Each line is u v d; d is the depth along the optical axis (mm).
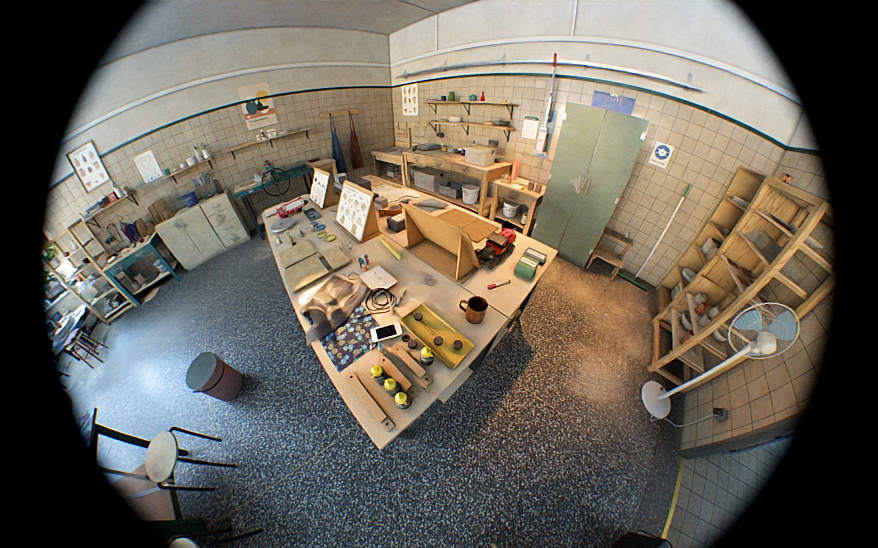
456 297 937
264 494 624
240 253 2462
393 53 2981
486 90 2401
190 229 1909
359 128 3590
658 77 976
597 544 434
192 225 1915
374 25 2295
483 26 1832
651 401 1013
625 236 1990
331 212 1625
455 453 969
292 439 931
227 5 761
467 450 982
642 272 2075
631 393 1120
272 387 1175
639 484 628
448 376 657
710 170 1069
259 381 1189
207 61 1244
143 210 1432
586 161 1657
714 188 1100
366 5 1644
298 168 3051
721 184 1028
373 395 595
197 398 942
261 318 1644
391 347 738
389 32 2655
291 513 586
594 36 1196
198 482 511
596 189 1717
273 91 2163
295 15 1470
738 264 819
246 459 751
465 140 3121
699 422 680
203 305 1668
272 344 1452
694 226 1399
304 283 948
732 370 637
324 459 877
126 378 761
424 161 3106
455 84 2645
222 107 1752
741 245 768
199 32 902
